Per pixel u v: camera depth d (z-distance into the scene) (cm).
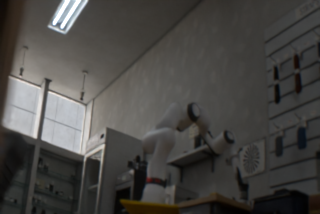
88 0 407.4
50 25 472.2
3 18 42.8
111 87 550.9
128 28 430.9
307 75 204.8
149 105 427.1
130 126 464.9
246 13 280.3
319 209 158.4
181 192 285.7
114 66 511.8
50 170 599.9
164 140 210.8
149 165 216.0
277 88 222.0
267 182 226.7
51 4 431.2
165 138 210.3
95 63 518.3
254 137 248.8
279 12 240.7
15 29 36.4
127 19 417.2
